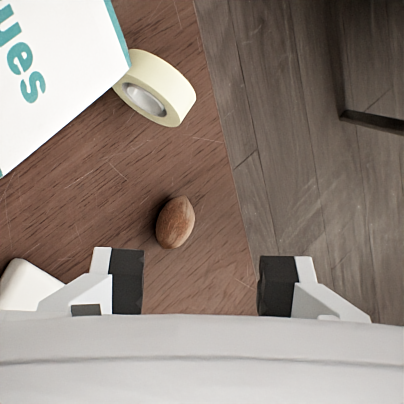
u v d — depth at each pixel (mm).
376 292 2592
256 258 2075
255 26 1840
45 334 79
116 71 478
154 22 589
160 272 664
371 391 73
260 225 2051
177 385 73
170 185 646
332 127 2169
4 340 79
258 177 1993
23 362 76
